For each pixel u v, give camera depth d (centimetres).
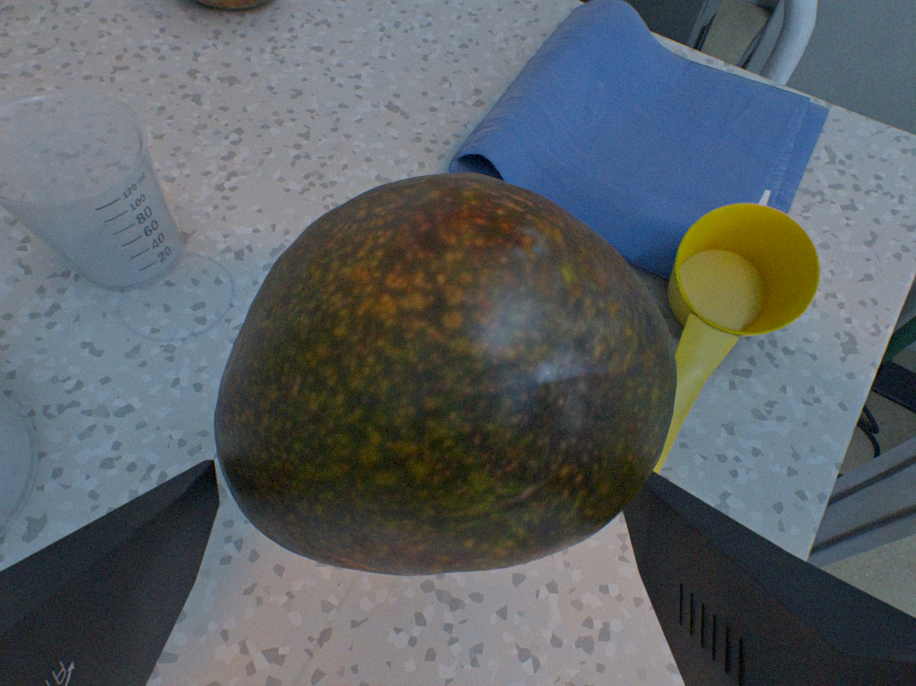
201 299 31.3
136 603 9.5
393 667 23.9
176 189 34.6
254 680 23.4
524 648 24.5
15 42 39.0
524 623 24.9
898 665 6.5
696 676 10.1
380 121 38.3
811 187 37.8
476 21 43.6
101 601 8.7
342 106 38.7
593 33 38.8
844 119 40.8
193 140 36.4
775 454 29.2
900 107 111.3
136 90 38.0
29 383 28.5
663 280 33.8
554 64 37.4
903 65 106.7
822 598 8.2
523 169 34.8
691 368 27.8
